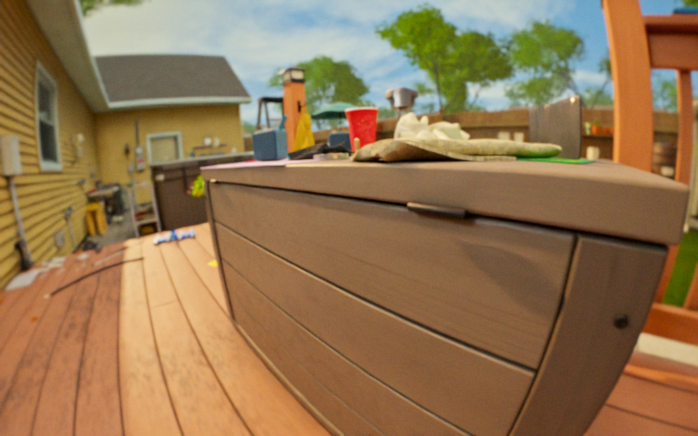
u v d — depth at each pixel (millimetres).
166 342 761
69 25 1796
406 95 644
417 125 574
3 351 502
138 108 6410
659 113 2518
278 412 533
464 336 208
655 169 2479
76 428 366
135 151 6560
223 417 505
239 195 534
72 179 3245
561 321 142
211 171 659
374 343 302
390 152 227
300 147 1431
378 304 285
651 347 818
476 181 176
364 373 331
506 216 164
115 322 835
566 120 272
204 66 8686
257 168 433
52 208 2207
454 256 205
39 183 1888
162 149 10757
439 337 230
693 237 1845
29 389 411
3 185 1137
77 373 538
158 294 1085
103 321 829
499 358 188
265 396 580
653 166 2512
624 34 353
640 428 284
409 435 286
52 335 675
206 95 7512
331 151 490
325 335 385
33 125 1728
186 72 7950
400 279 253
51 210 2161
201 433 452
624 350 108
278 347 559
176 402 528
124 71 6631
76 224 3148
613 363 113
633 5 309
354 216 285
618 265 111
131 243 1885
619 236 117
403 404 284
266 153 595
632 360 466
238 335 828
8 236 1148
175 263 1462
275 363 611
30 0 1112
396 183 230
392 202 255
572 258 139
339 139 832
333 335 368
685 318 356
